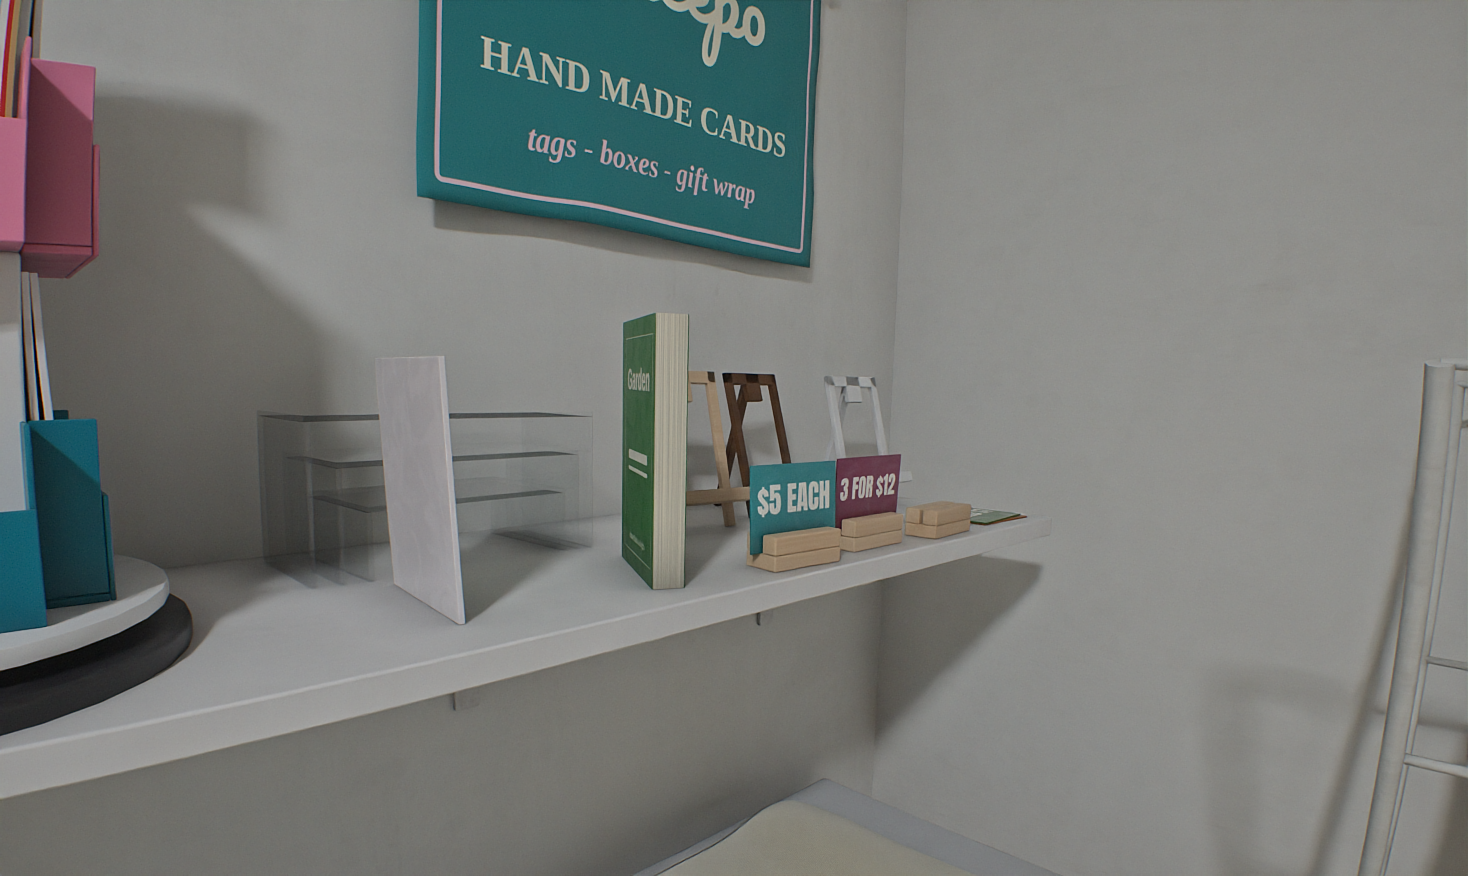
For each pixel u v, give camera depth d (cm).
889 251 114.6
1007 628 109.3
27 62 29.4
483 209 71.1
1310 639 84.7
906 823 101.1
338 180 62.1
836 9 101.3
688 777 97.2
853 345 111.0
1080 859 104.3
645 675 90.6
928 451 115.4
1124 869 100.3
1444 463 39.4
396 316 66.8
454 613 46.2
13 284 32.4
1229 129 86.0
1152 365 94.2
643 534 56.9
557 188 74.0
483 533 72.7
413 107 65.5
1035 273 102.9
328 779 66.5
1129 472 97.0
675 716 94.6
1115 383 97.3
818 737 115.0
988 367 108.3
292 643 41.6
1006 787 111.0
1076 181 98.3
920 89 111.6
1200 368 90.6
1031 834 108.9
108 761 30.2
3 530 30.8
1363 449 80.1
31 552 31.6
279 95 58.1
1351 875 82.5
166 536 56.3
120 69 50.3
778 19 91.5
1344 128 78.3
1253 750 89.3
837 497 68.4
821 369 106.7
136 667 34.6
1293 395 84.3
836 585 63.2
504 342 74.1
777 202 94.5
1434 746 76.8
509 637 44.0
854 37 104.3
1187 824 94.7
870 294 112.5
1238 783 90.5
